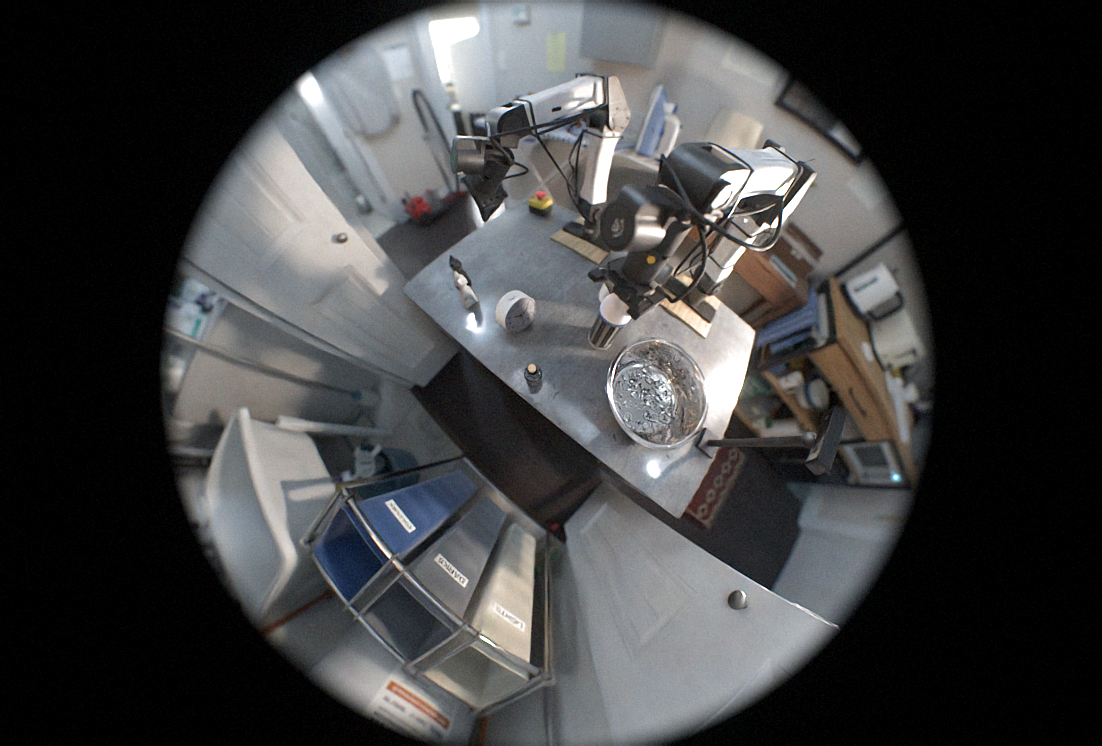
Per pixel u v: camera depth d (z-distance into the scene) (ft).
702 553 0.932
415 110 3.089
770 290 1.986
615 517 2.195
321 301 1.412
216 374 0.974
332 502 0.924
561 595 2.090
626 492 3.354
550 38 1.170
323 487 1.459
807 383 2.102
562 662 1.079
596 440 1.459
